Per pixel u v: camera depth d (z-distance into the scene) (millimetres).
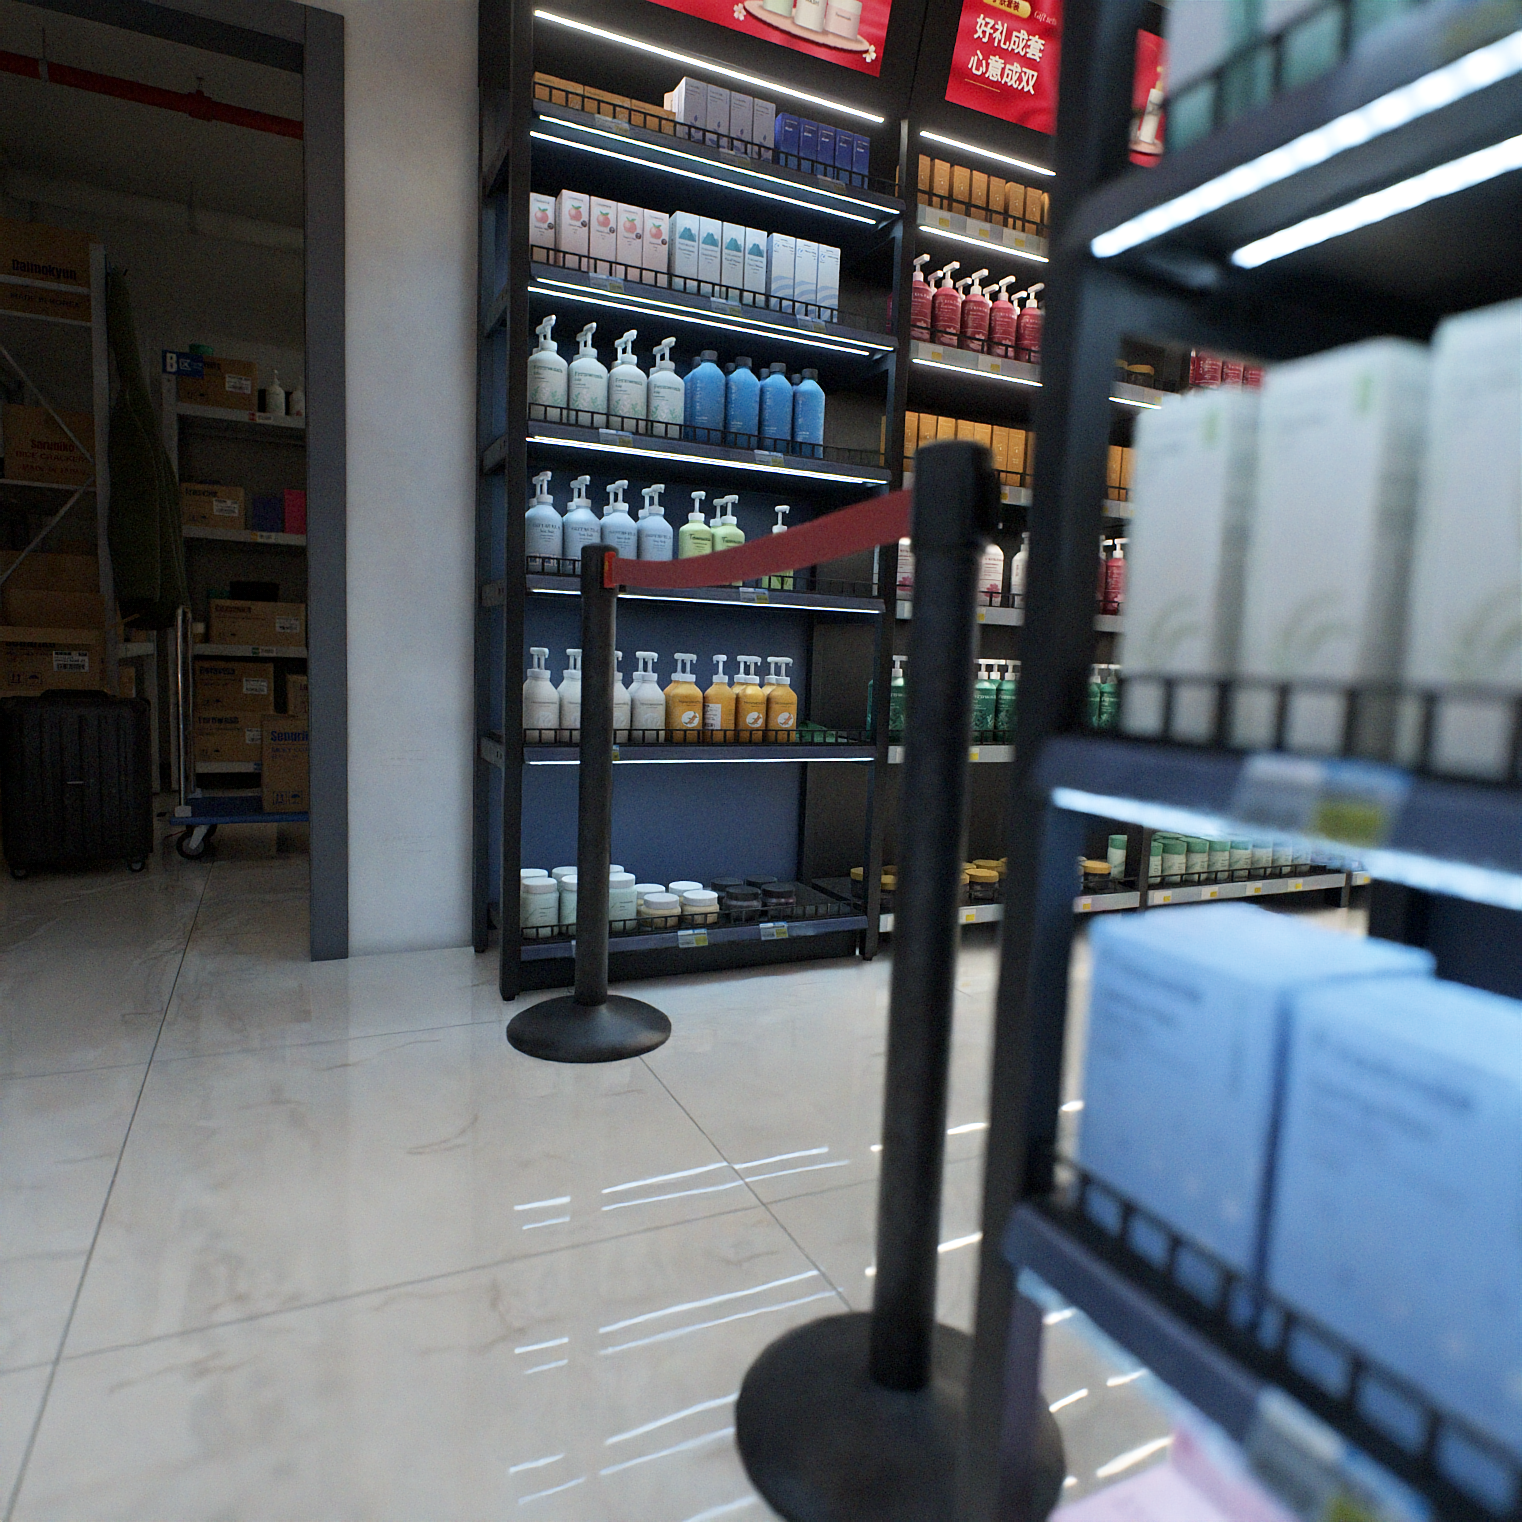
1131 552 551
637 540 2176
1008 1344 611
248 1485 883
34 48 3413
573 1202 1356
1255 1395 450
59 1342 1050
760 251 2184
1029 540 584
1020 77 2373
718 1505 883
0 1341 1048
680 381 2147
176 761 4632
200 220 4367
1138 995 550
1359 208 503
